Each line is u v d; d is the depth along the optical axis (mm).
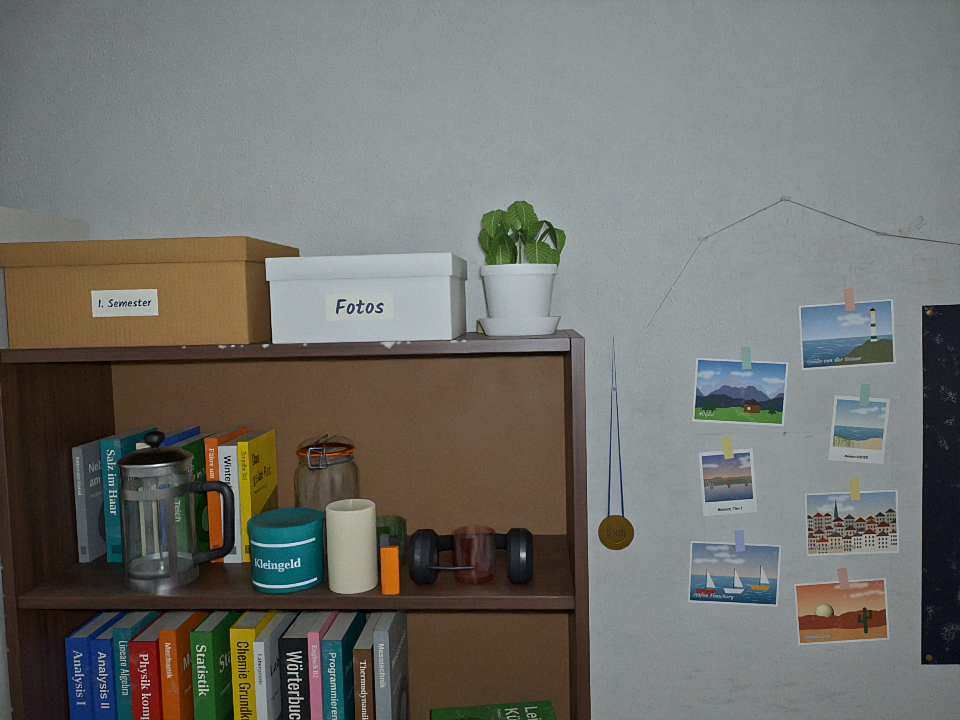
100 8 1268
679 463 1261
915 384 1228
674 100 1220
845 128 1206
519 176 1244
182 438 1217
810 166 1214
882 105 1200
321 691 1124
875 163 1207
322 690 1129
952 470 1231
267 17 1251
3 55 1284
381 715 1126
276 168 1268
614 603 1285
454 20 1233
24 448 1067
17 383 1056
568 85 1229
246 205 1276
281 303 1001
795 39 1202
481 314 1264
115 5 1266
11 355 1022
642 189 1233
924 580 1248
